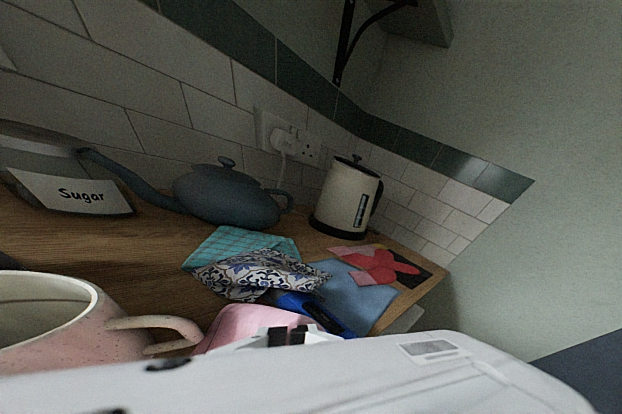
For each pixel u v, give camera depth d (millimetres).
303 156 458
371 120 512
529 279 524
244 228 313
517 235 485
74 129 251
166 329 166
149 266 210
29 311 111
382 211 640
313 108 421
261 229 338
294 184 529
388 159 542
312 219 491
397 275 441
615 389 456
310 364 55
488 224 501
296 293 213
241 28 280
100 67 232
